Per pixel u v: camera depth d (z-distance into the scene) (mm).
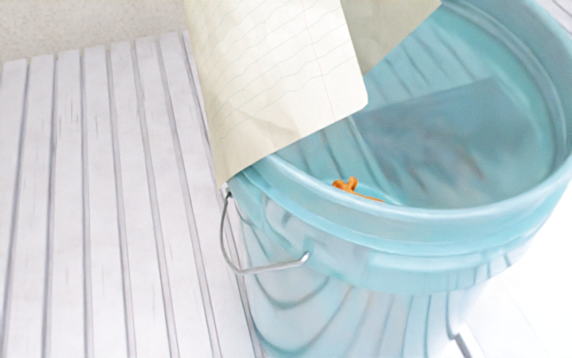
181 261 573
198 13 310
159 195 635
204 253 581
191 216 631
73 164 665
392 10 277
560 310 550
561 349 520
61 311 528
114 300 538
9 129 703
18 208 629
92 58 819
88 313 540
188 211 636
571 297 561
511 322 538
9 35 891
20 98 748
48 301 548
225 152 318
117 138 702
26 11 877
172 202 629
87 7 912
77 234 592
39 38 914
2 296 536
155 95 764
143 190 640
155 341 510
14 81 773
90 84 775
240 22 276
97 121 721
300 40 256
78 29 931
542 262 590
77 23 923
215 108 318
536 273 580
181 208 623
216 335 530
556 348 521
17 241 582
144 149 705
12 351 498
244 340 514
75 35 935
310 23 252
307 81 258
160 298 542
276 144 275
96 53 828
